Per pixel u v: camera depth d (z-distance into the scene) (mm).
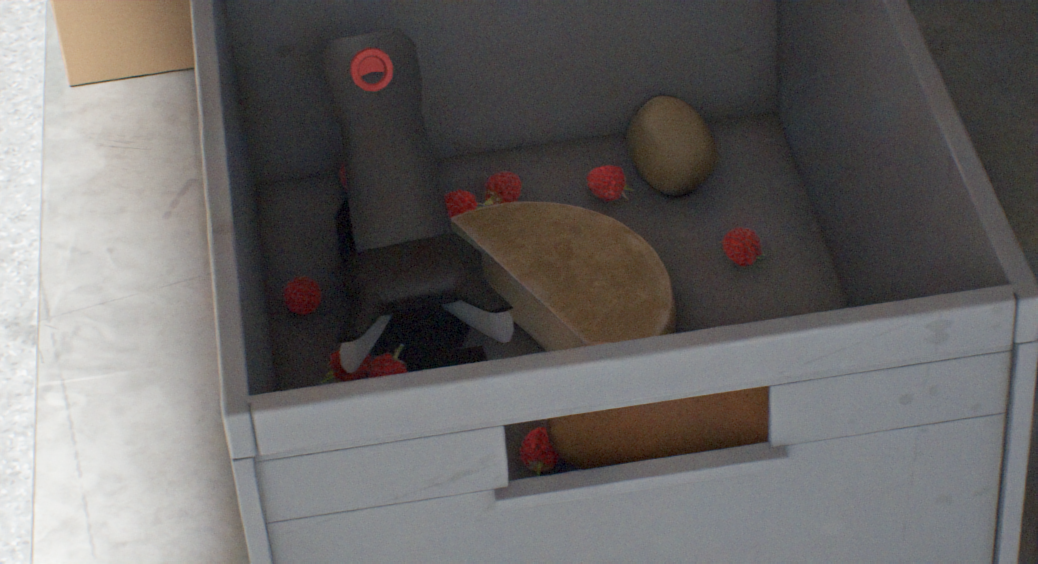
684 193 1277
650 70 1306
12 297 1562
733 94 1324
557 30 1282
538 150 1324
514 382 898
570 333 1176
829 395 933
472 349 1210
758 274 1239
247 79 1274
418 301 1162
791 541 981
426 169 1185
